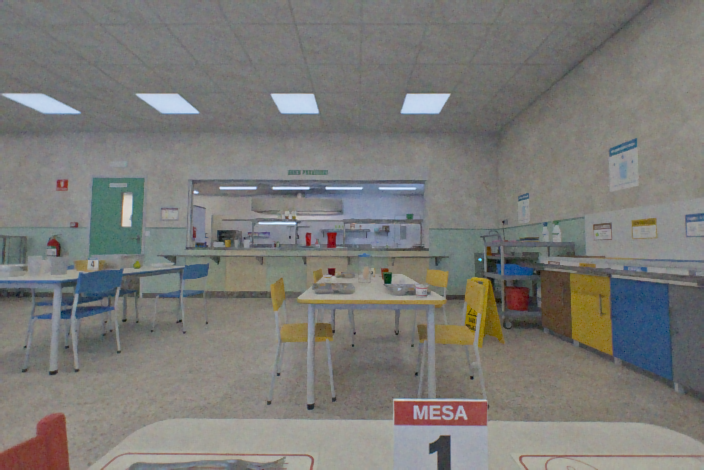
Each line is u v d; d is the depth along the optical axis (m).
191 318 3.649
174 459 0.372
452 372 2.084
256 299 5.027
